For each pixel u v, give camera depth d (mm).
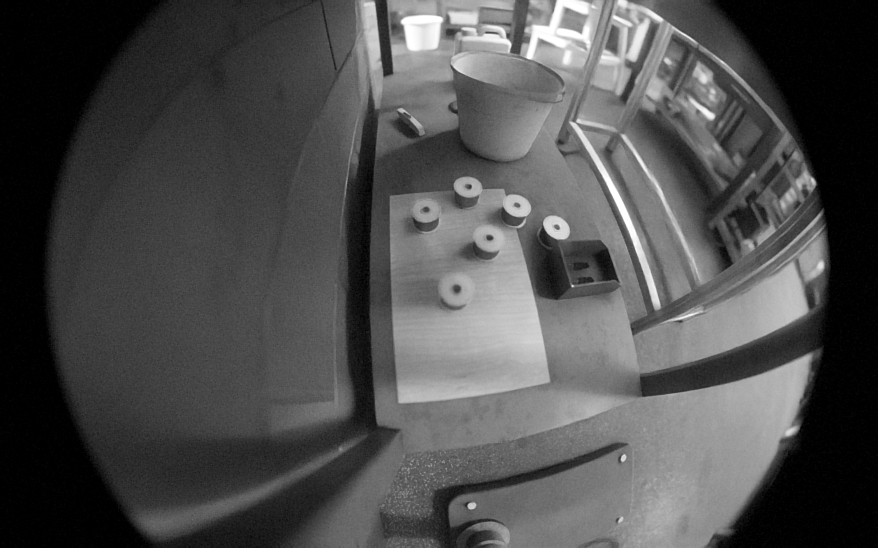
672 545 266
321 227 442
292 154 319
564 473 480
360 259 742
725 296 460
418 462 551
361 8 633
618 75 1258
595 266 546
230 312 186
